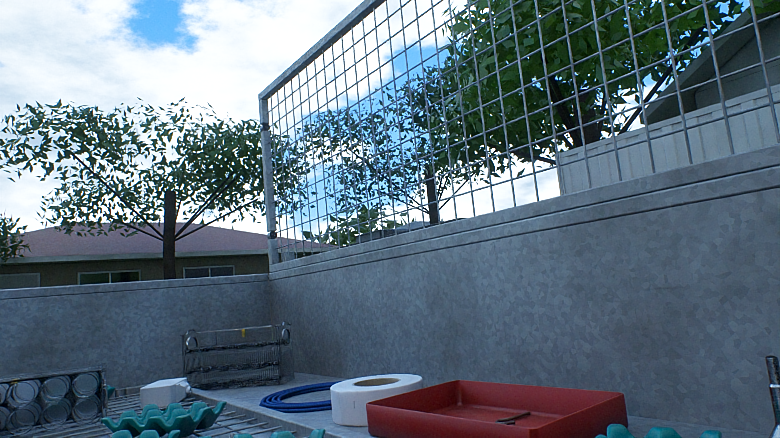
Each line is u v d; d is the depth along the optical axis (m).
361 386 0.897
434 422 0.683
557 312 0.859
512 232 0.932
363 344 1.304
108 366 1.447
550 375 0.869
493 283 0.968
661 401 0.725
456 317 1.044
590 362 0.811
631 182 0.764
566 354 0.845
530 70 4.894
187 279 1.602
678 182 0.711
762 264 0.631
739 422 0.650
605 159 4.669
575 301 0.832
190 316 1.590
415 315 1.145
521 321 0.917
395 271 1.202
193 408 0.901
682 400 0.703
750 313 0.641
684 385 0.701
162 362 1.525
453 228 1.057
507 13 4.961
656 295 0.731
